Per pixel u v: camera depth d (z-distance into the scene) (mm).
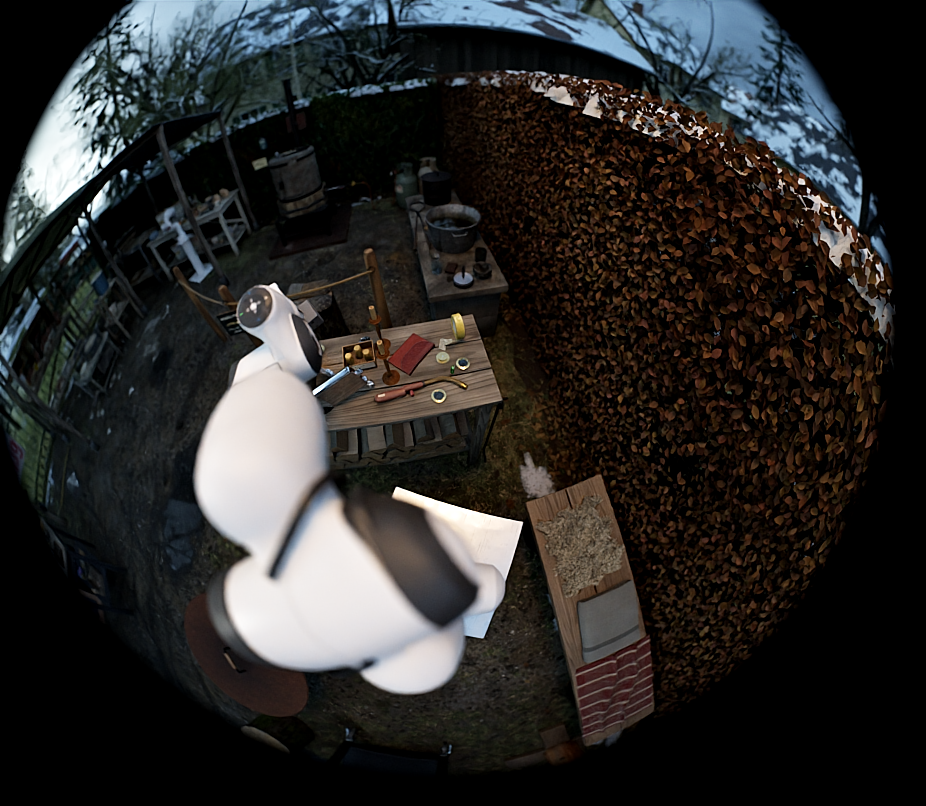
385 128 3322
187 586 744
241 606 82
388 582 107
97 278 1536
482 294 1750
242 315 365
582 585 700
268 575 98
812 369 208
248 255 3117
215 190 3008
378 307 1620
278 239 3210
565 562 782
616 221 936
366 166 3516
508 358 2009
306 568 109
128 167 1692
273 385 207
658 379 818
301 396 222
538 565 1104
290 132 2663
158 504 1098
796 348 282
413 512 151
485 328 2055
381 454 1215
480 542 638
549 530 885
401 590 104
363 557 117
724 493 521
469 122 2344
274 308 382
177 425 1584
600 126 823
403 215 3439
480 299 1823
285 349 399
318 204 2913
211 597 83
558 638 766
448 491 1432
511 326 2199
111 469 1113
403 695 539
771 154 223
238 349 2116
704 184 451
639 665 321
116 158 1027
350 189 3840
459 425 1223
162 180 2459
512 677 616
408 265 2738
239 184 2955
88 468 975
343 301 2444
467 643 813
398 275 2643
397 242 3020
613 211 906
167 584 672
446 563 121
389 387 906
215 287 2743
